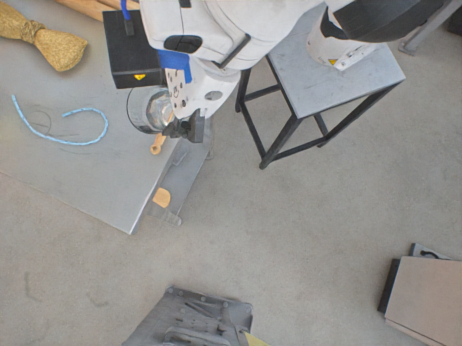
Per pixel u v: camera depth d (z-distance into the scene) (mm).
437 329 1044
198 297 1284
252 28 228
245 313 1280
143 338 707
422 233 1514
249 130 1491
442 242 1508
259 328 1381
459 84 1723
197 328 897
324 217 1514
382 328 1402
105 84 661
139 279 1411
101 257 1427
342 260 1468
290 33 938
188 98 326
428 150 1621
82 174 612
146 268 1424
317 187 1549
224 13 226
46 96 649
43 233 1442
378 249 1487
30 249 1423
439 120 1666
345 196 1544
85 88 657
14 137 624
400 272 1354
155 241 1454
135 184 611
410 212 1537
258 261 1451
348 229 1504
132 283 1405
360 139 1621
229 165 1558
